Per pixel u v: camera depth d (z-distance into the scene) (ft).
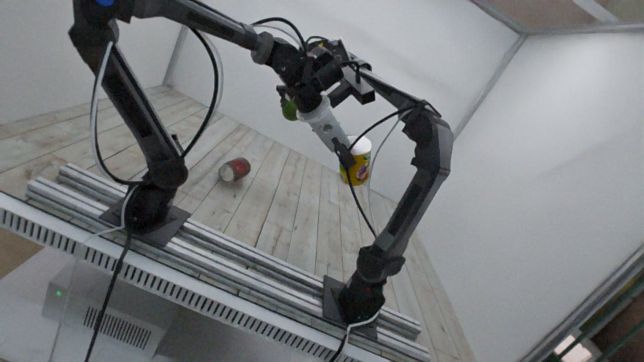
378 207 4.733
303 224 3.279
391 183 5.211
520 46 4.361
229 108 4.850
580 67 3.168
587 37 3.260
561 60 3.474
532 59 3.977
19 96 2.380
